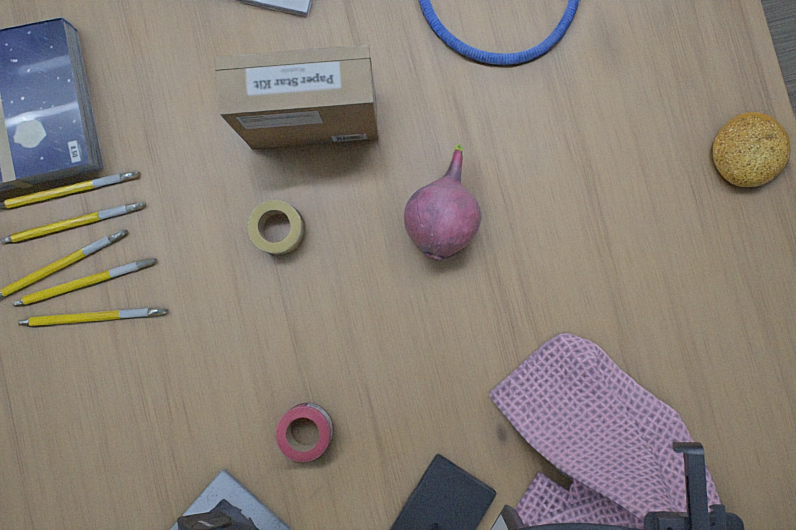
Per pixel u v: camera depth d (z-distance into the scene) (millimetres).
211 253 708
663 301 706
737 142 684
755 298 707
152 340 703
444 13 724
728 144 689
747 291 707
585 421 674
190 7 724
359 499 693
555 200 712
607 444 646
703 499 436
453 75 720
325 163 714
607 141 716
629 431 653
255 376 701
